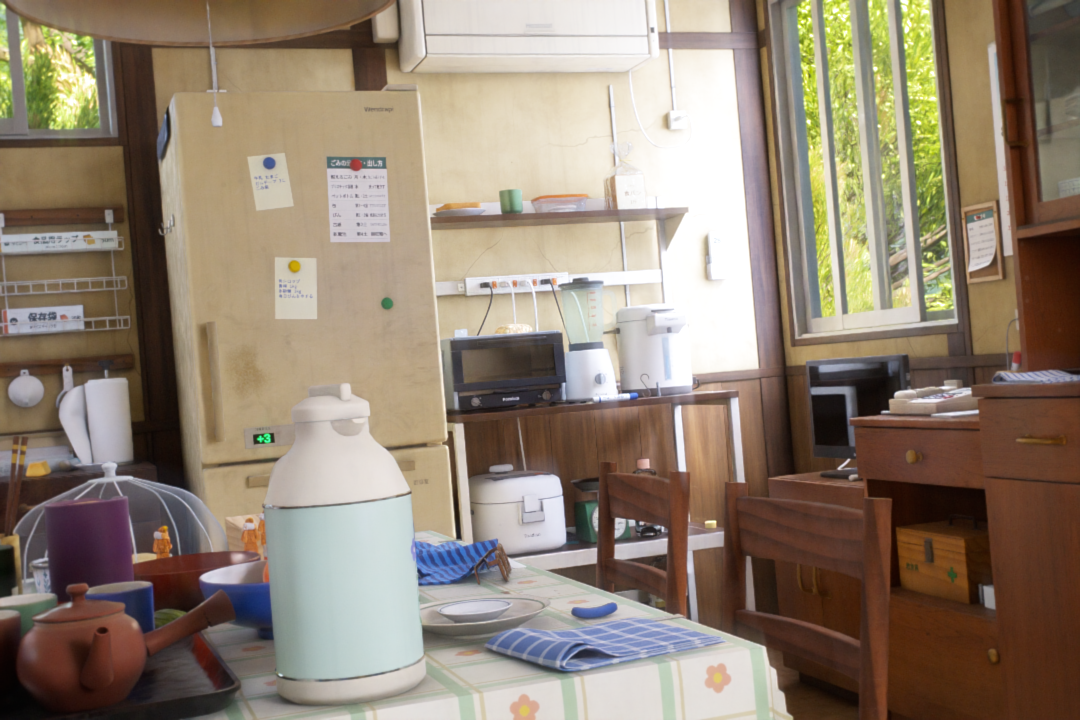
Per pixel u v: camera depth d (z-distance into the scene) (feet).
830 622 12.470
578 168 14.645
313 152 11.219
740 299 15.237
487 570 6.216
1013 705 9.536
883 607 4.833
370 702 3.836
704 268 15.102
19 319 12.477
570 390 13.377
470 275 14.201
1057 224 9.345
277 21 6.494
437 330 11.522
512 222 13.770
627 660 4.090
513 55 13.711
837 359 13.014
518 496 12.773
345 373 11.243
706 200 15.139
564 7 13.919
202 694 3.809
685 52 15.116
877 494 11.681
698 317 15.057
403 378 11.404
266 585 4.708
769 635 5.664
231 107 11.011
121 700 4.033
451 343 12.661
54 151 12.885
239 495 10.925
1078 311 9.906
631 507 7.529
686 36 15.100
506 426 14.274
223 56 13.437
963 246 12.184
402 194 11.456
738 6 15.336
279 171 11.120
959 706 10.549
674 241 14.992
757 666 4.121
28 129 13.061
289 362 11.094
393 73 14.002
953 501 11.933
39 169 12.835
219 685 4.098
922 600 11.002
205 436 10.854
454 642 4.602
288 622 3.873
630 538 13.427
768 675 4.131
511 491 12.768
